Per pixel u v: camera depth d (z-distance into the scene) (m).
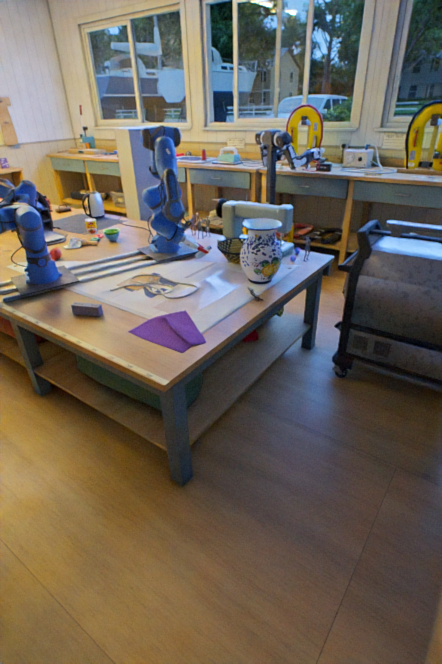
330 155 3.914
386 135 3.546
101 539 1.487
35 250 1.956
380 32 3.257
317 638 1.193
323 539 1.462
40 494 1.669
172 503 1.613
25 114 5.376
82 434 1.970
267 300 1.841
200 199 5.115
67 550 1.454
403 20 3.169
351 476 1.703
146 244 2.645
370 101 3.511
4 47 4.955
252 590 1.316
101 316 1.749
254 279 1.981
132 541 1.477
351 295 2.059
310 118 3.585
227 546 1.449
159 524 1.534
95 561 1.416
